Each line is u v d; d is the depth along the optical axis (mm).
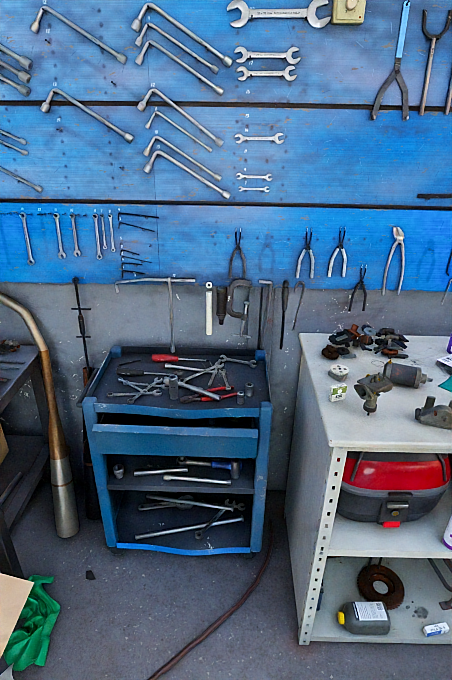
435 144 1357
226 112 1332
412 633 1501
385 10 1200
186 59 1270
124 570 1756
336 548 1276
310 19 1205
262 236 1509
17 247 1550
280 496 2114
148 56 1268
